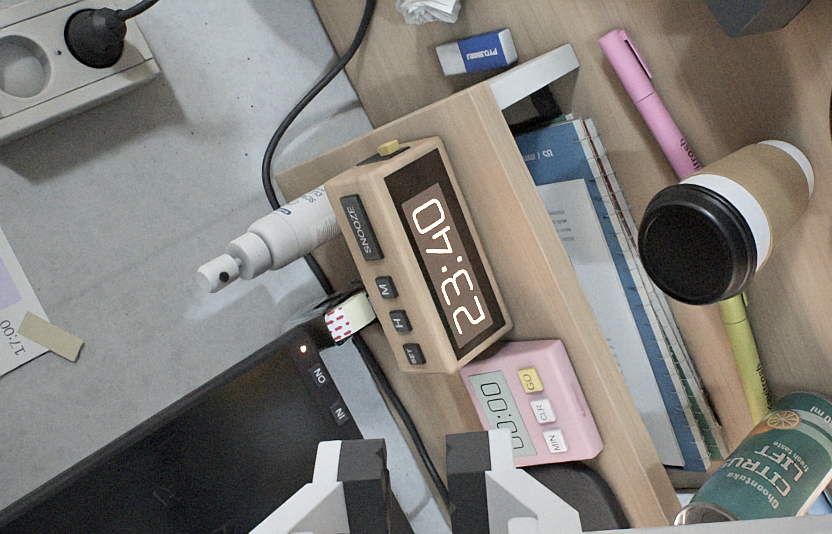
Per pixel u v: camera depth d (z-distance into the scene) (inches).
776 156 22.60
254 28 31.50
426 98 30.79
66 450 26.22
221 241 29.74
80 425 26.53
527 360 25.09
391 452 32.14
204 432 22.73
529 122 28.49
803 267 24.64
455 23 28.73
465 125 24.20
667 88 25.04
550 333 25.34
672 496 25.72
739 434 28.26
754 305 26.08
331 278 30.68
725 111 24.24
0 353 25.55
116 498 21.52
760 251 21.12
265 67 31.52
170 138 29.27
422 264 24.04
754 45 23.02
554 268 24.45
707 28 23.62
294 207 26.93
